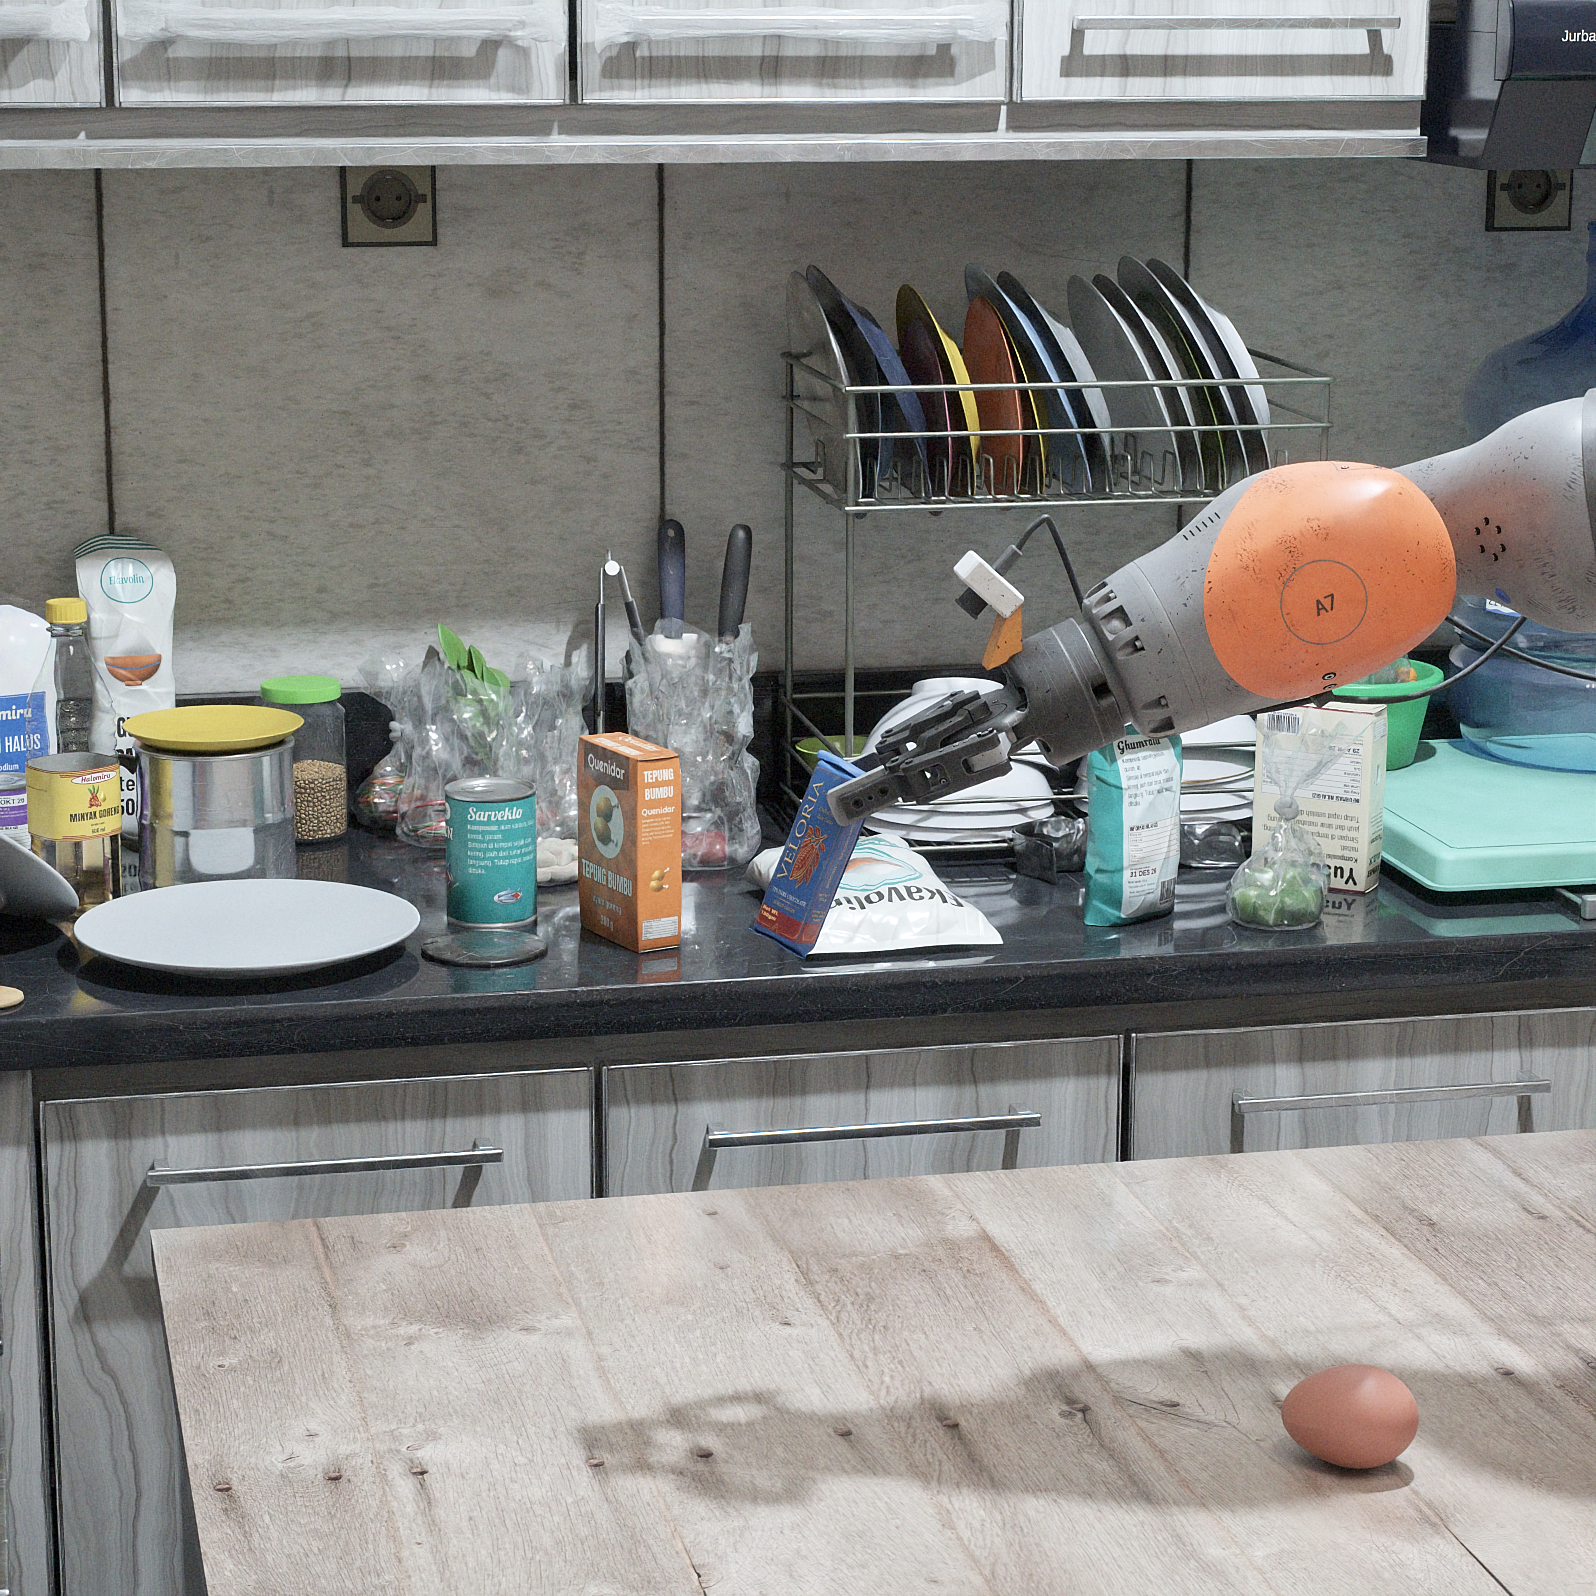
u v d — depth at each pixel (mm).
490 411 3351
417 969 2873
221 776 3039
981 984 2895
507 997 2814
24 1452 2831
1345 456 3540
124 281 3256
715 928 2996
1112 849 2990
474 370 3340
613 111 2988
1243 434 3243
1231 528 2087
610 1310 2348
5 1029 2735
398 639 3379
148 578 3248
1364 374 3526
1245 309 3486
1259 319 3491
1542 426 2105
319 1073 2835
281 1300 2363
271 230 3274
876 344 3139
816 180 3371
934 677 3475
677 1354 2274
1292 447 3526
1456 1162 2641
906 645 3486
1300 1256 2449
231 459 3310
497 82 2942
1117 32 3043
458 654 3338
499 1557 1986
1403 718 3358
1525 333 3552
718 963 2893
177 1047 2766
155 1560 2872
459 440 3351
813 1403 2198
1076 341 3207
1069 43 3036
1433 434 3554
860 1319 2334
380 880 3147
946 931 2931
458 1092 2843
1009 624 2102
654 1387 2222
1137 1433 2155
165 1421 2849
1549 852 3087
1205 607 2074
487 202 3310
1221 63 3067
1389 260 3506
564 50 2948
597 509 3392
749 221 3365
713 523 3420
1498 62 3008
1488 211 3511
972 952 2927
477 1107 2849
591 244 3338
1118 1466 2108
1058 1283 2398
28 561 3291
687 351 3379
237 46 2892
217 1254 2446
